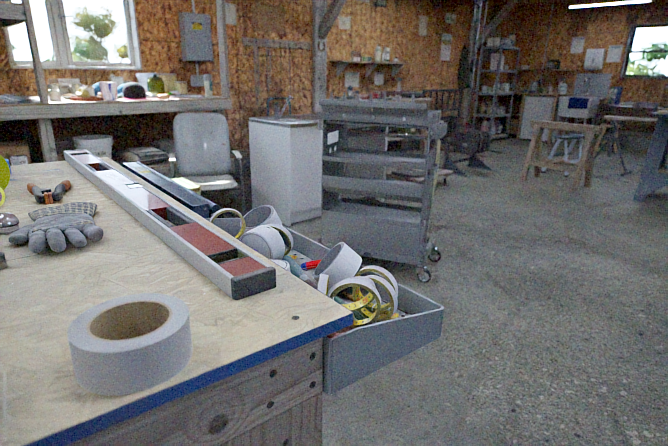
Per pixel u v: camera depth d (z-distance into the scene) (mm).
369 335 621
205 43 4715
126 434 440
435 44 7498
